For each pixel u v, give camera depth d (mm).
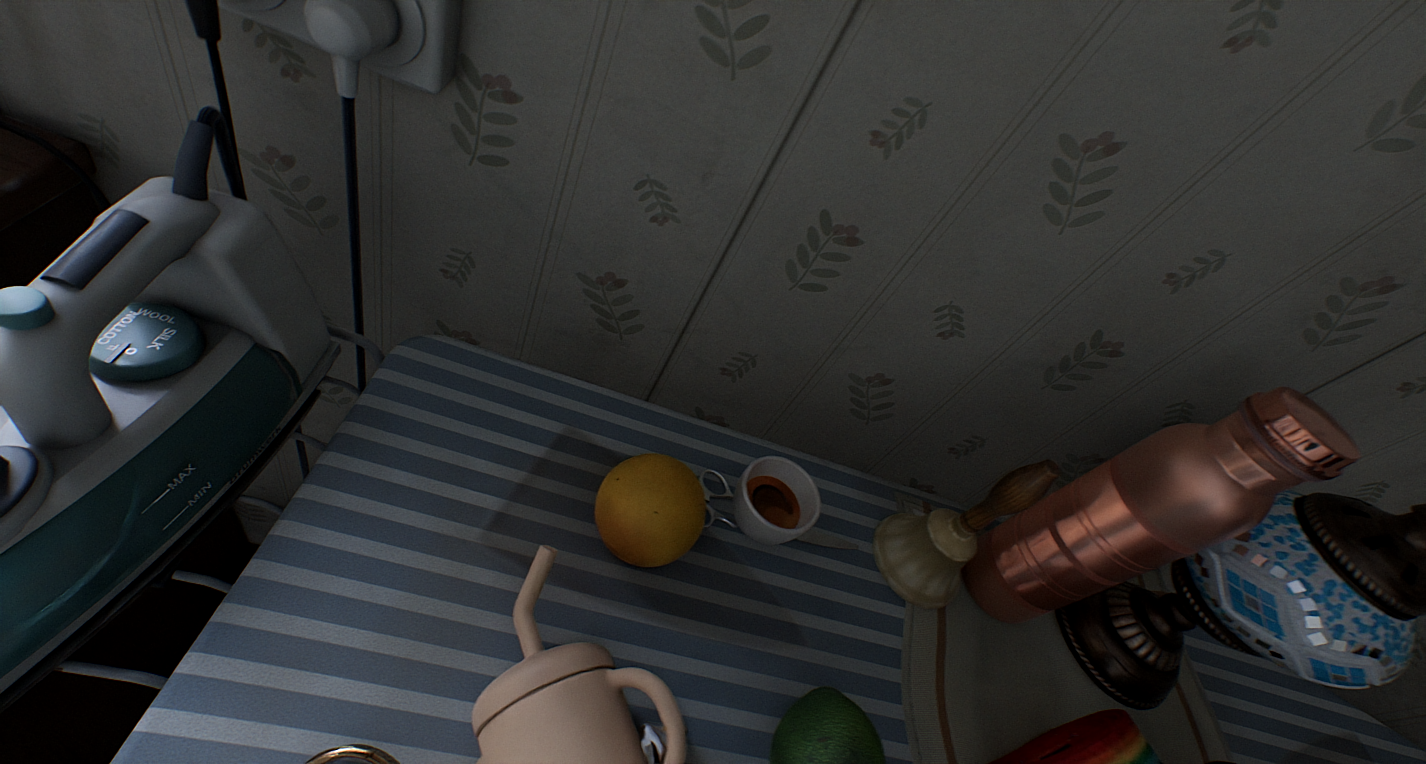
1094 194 424
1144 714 505
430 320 577
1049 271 475
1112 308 496
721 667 393
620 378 614
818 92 390
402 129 435
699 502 387
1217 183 411
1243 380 541
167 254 290
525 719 277
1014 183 424
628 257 501
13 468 258
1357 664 378
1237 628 412
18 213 418
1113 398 573
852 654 435
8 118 437
